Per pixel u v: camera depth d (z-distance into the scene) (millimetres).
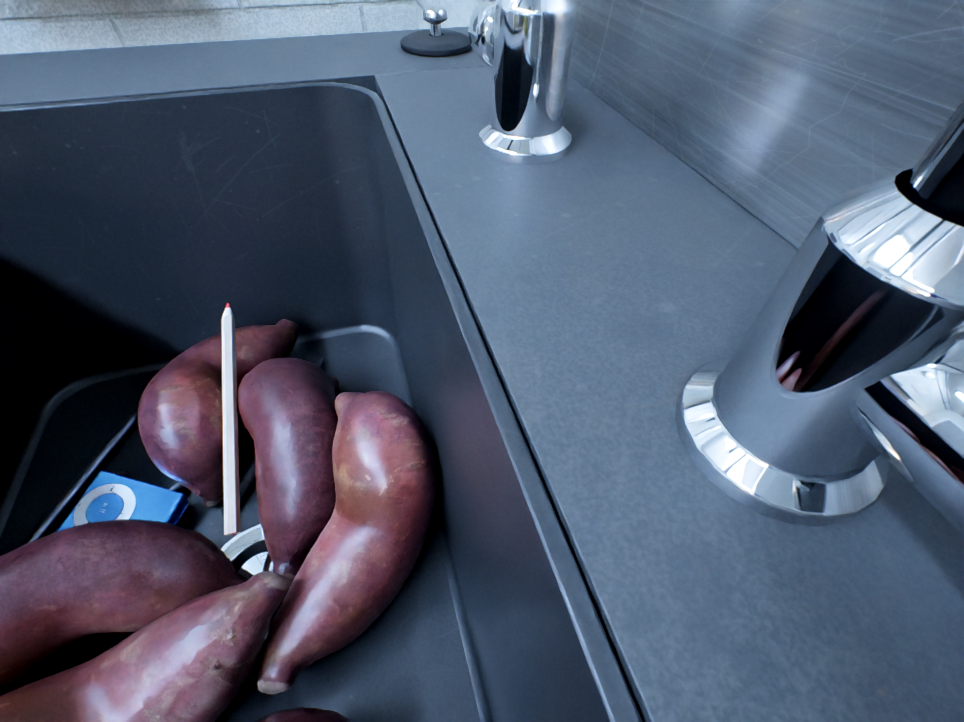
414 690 267
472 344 150
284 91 315
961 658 91
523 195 214
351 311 455
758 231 196
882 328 77
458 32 383
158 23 754
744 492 110
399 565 268
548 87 217
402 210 252
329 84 318
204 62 343
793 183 182
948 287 69
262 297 417
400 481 260
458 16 606
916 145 141
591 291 167
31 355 381
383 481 258
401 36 399
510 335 152
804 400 94
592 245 187
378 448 261
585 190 218
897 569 103
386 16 835
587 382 138
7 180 304
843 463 101
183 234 360
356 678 271
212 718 224
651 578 101
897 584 101
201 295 399
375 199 364
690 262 180
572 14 202
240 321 427
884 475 112
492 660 217
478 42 249
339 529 269
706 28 207
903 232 73
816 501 106
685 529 108
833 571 102
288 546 291
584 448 123
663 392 136
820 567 103
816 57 164
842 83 157
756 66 187
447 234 192
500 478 137
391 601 277
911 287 71
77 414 395
